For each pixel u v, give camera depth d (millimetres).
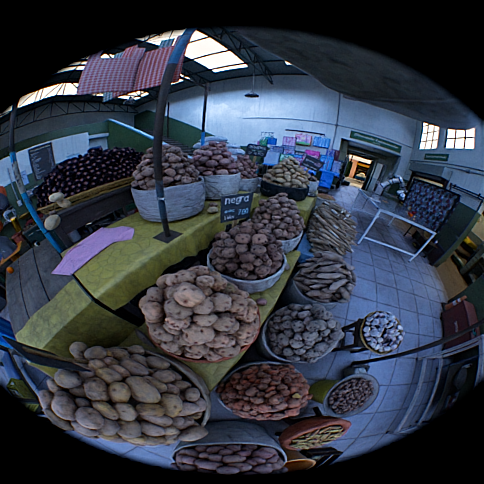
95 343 474
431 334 842
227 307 466
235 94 3623
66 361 169
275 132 4852
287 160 1521
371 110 2222
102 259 653
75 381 121
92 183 723
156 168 474
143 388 222
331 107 2927
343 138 3915
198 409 251
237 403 344
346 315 1318
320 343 617
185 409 229
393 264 2002
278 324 803
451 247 1475
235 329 488
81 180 644
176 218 953
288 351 647
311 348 626
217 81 2999
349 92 77
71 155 1324
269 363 663
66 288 473
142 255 702
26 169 729
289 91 2864
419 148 2240
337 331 632
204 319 420
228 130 5446
